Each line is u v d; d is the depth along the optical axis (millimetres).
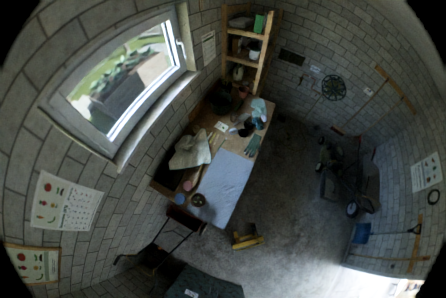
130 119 671
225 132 1217
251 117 1288
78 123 361
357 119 1499
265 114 1305
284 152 2083
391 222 712
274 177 1923
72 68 231
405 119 726
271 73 1797
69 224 324
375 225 1009
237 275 1363
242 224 1666
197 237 1589
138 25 376
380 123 1195
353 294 801
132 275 907
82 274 329
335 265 1256
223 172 1071
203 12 604
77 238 367
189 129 1230
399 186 788
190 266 1345
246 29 893
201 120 1270
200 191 1010
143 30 421
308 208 1718
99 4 123
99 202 541
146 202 1061
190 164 1055
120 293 541
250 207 1757
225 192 1009
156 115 781
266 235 1594
